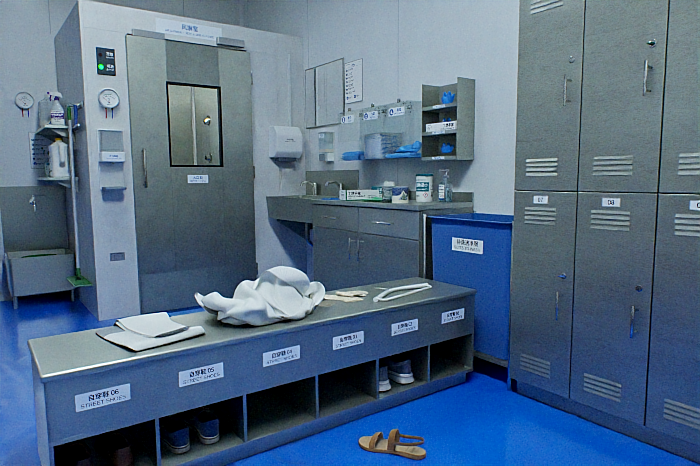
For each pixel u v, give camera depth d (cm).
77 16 354.3
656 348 186.9
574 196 208.0
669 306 182.3
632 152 188.7
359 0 383.1
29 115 438.4
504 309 248.5
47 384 146.5
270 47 431.7
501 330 251.1
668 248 181.2
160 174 384.2
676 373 182.1
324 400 219.1
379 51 369.2
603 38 194.1
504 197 291.9
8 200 433.7
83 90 356.1
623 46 188.5
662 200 181.7
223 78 406.0
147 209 380.9
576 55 203.1
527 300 229.3
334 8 408.9
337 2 405.2
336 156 421.3
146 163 372.4
